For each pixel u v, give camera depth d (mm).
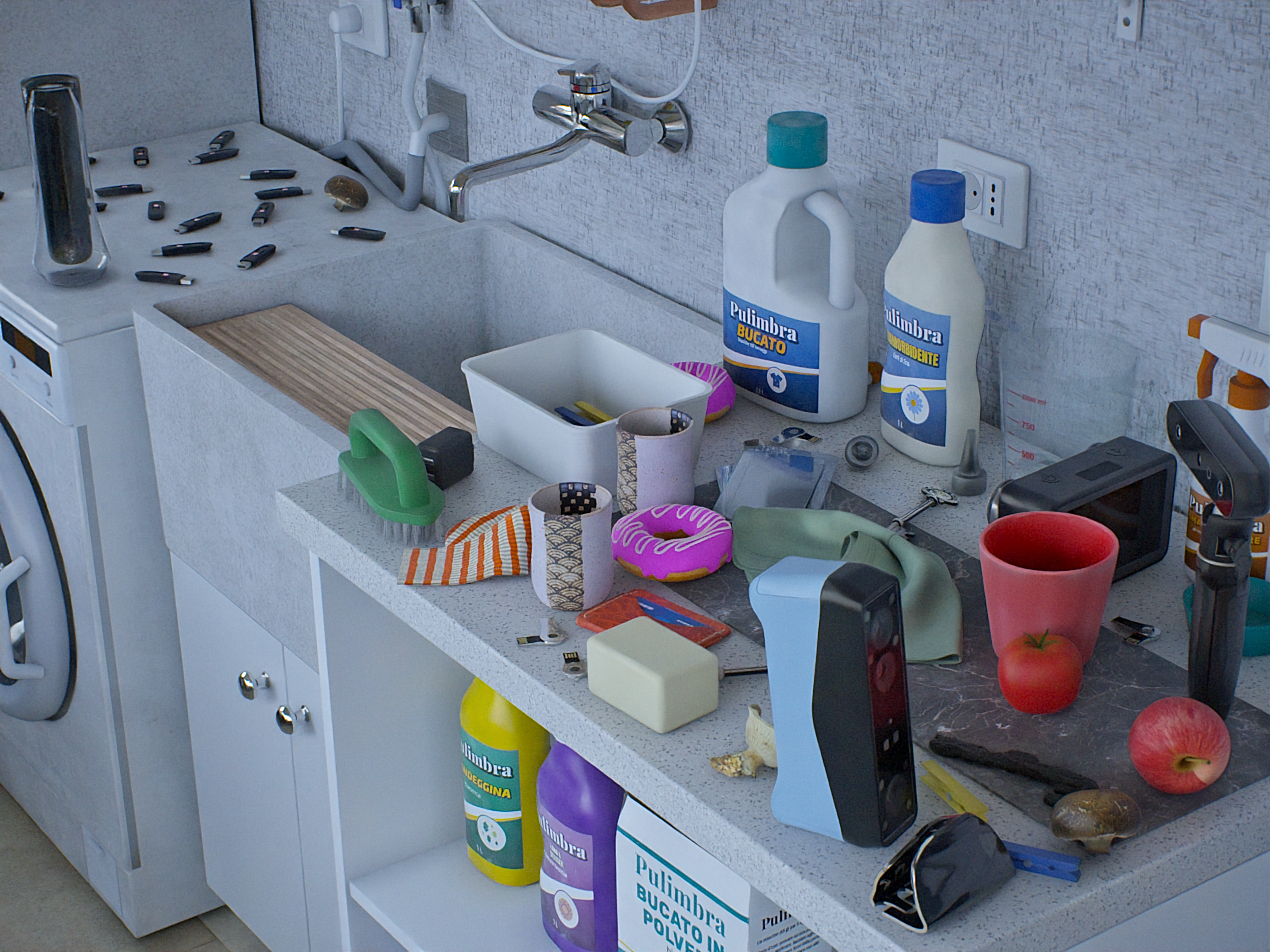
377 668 2315
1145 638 1907
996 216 2226
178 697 2982
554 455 2164
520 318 2944
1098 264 2147
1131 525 1988
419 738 2375
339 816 2350
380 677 2321
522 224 2962
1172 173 2045
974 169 2236
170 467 2745
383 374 2621
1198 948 1701
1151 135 2053
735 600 1982
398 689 2339
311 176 3203
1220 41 1963
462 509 2154
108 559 2858
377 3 3103
